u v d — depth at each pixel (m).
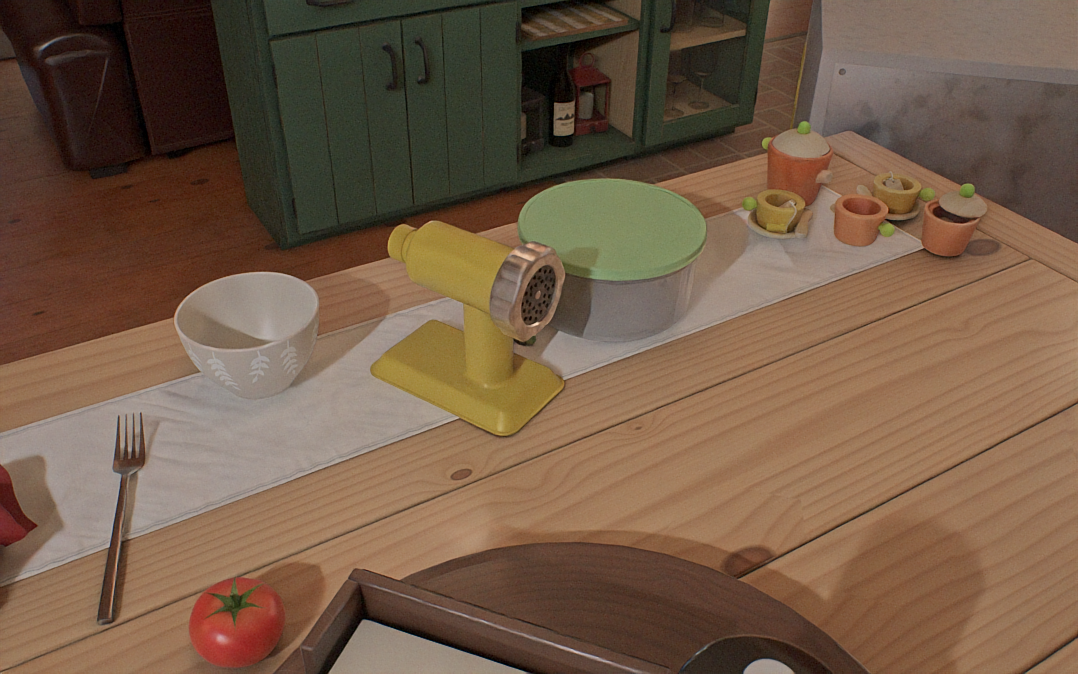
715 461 0.803
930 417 0.855
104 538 0.721
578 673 0.522
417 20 2.305
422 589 0.544
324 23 2.191
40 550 0.711
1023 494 0.780
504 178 2.674
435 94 2.430
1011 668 0.648
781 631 0.621
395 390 0.867
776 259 1.063
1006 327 0.969
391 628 0.548
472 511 0.752
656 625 0.623
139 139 2.797
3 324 2.243
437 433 0.824
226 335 0.879
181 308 0.831
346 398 0.857
